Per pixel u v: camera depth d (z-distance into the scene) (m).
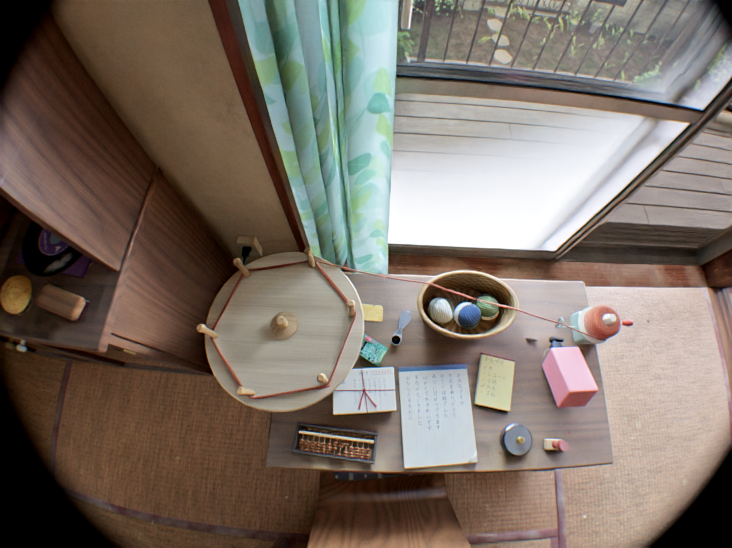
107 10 0.443
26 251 0.618
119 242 0.619
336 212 0.986
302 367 0.820
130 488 1.009
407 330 0.950
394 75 0.569
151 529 0.959
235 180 0.830
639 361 1.275
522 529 1.020
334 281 0.916
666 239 1.404
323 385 0.795
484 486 1.079
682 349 1.298
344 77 0.559
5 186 0.371
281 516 1.015
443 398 0.869
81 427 1.076
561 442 0.781
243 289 0.896
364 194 0.904
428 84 0.691
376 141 0.758
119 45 0.499
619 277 1.428
